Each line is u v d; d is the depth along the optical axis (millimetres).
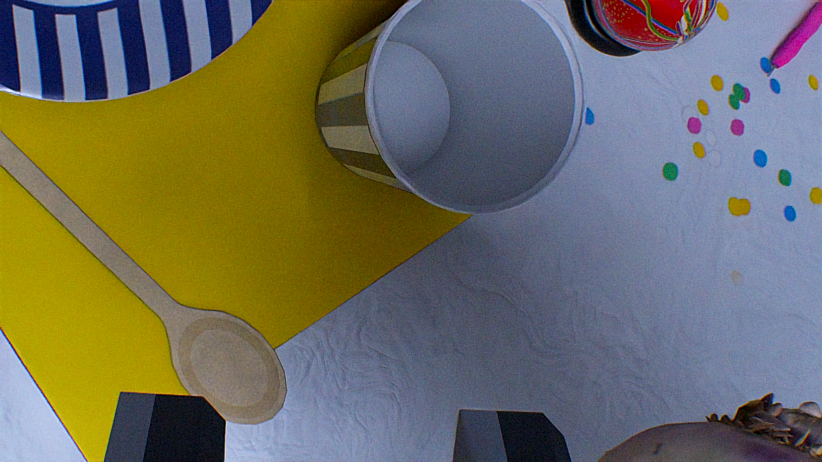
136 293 588
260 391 603
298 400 615
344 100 561
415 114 620
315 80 612
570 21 653
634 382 663
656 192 666
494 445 132
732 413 679
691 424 299
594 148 656
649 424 665
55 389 580
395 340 628
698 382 673
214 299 599
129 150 589
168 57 579
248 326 602
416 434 631
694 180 672
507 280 644
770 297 685
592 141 656
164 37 582
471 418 137
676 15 602
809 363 692
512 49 575
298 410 615
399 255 624
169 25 585
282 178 608
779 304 687
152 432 131
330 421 619
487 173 578
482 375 640
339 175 615
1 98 573
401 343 629
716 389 676
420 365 631
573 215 653
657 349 666
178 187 595
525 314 646
